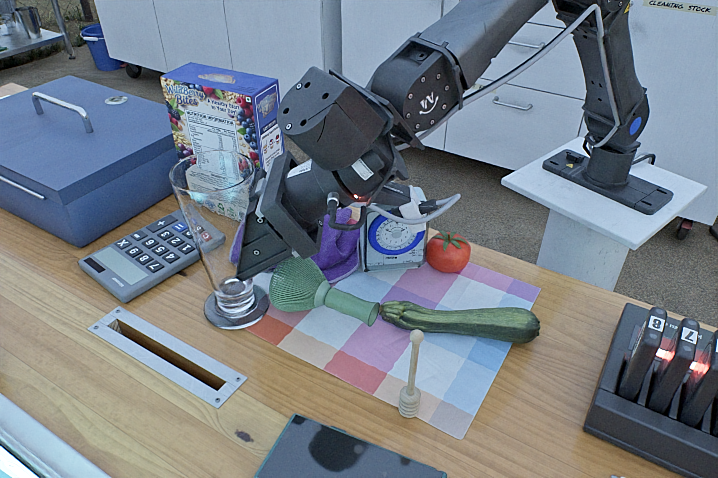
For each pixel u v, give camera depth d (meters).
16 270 0.701
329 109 0.437
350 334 0.616
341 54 2.472
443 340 0.610
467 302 0.658
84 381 0.563
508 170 2.413
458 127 2.178
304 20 2.303
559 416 0.534
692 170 1.801
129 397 0.548
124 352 0.595
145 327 0.622
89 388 0.557
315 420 0.528
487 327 0.590
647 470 0.490
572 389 0.559
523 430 0.521
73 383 0.561
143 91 3.090
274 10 2.358
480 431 0.520
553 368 0.581
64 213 0.700
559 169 0.879
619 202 0.820
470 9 0.513
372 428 0.522
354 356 0.590
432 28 0.517
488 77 2.006
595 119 0.786
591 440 0.513
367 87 0.533
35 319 0.633
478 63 0.514
